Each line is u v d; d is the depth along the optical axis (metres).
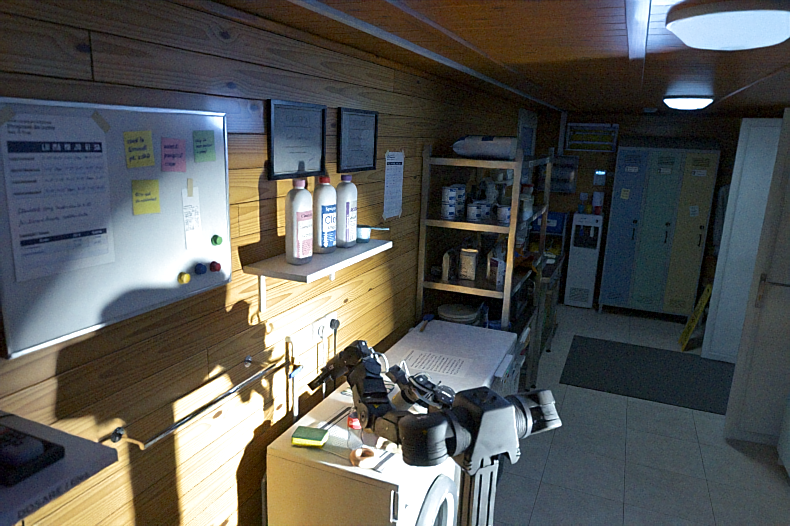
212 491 1.621
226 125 1.460
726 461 3.280
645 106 4.853
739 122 5.511
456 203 3.039
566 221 6.074
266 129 1.644
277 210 1.748
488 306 3.607
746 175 4.425
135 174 1.215
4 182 0.963
